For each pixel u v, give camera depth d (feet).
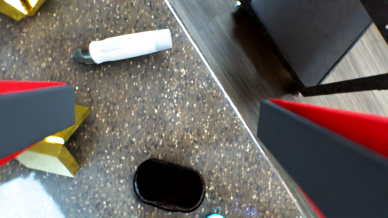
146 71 0.664
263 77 3.802
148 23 0.663
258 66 3.788
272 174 0.721
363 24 3.338
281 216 0.727
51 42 0.628
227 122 0.699
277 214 0.725
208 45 3.668
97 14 0.644
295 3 3.187
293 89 3.793
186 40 0.679
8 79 0.614
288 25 3.177
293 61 3.195
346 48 3.305
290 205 0.731
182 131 0.681
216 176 0.696
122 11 0.653
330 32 3.267
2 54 0.611
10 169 0.617
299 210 0.737
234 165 0.704
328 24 3.261
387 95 4.131
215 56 3.686
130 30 0.656
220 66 3.699
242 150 0.707
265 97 3.811
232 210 0.705
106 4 0.647
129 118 0.659
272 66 3.822
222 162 0.699
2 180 0.615
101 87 0.647
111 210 0.655
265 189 0.719
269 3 3.134
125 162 0.659
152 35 0.575
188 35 0.681
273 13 3.144
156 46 0.584
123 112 0.656
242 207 0.709
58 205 0.635
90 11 0.641
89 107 0.644
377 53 4.093
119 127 0.655
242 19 3.741
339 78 3.995
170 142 0.676
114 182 0.655
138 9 0.659
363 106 4.067
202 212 0.692
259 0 3.114
